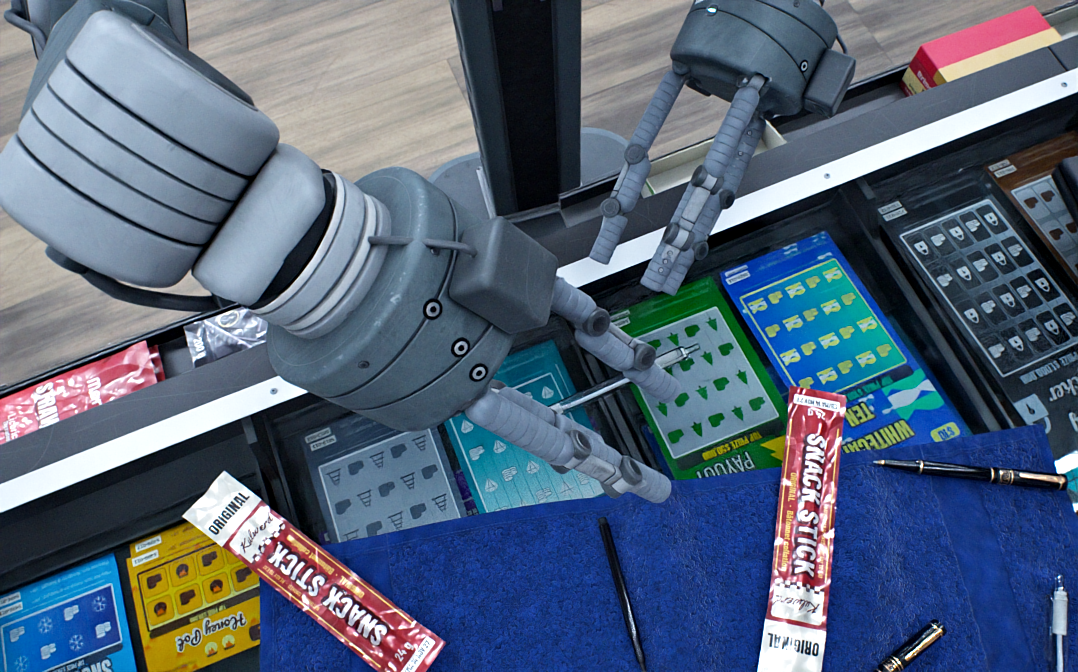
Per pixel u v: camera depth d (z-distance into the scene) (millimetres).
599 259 606
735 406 650
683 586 547
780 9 528
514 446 647
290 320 309
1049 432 626
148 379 803
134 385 795
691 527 570
